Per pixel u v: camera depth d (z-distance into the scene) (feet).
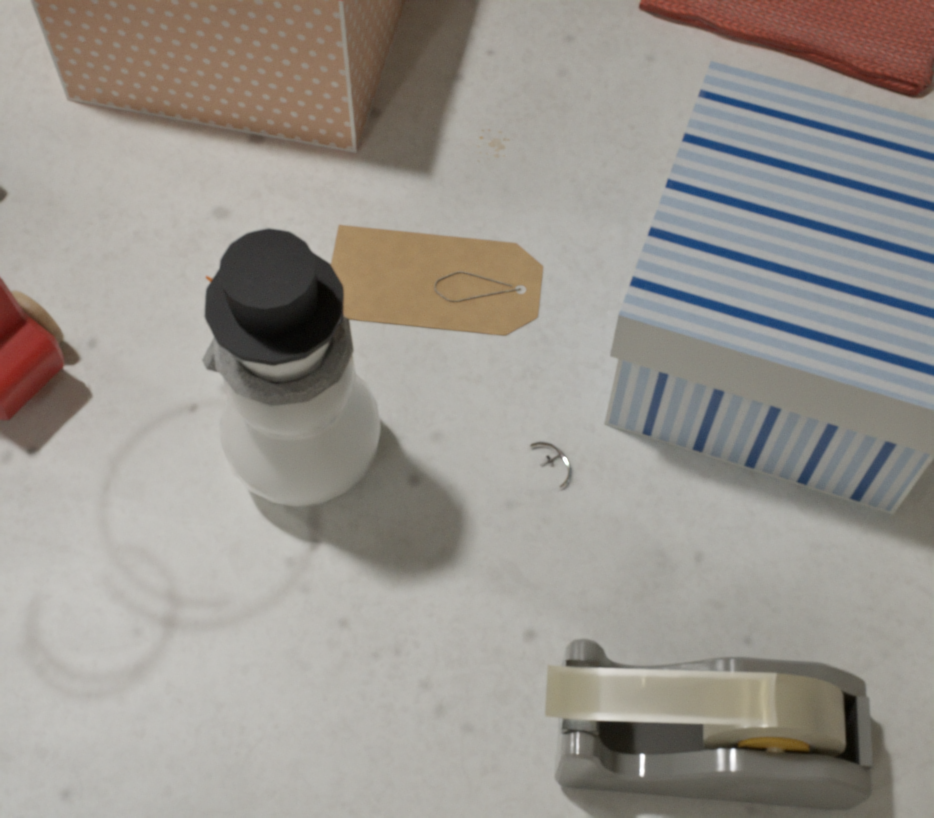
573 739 1.547
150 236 2.051
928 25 2.222
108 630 1.768
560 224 2.068
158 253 2.037
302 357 1.505
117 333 1.973
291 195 2.088
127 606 1.784
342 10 1.857
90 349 1.961
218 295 1.535
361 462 1.763
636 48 2.229
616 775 1.609
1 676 1.739
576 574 1.810
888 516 1.852
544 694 1.735
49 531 1.831
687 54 2.224
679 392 1.771
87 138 2.135
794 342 1.631
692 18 2.235
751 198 1.727
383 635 1.769
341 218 2.069
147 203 2.079
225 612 1.781
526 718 1.720
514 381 1.943
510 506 1.854
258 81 2.027
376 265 2.028
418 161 2.120
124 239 2.048
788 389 1.659
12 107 2.162
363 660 1.753
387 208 2.079
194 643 1.762
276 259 1.479
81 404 1.920
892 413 1.626
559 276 2.025
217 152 2.125
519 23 2.252
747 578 1.809
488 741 1.707
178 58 2.021
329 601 1.789
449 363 1.955
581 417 1.917
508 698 1.732
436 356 1.960
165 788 1.677
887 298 1.661
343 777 1.685
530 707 1.727
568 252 2.045
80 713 1.718
